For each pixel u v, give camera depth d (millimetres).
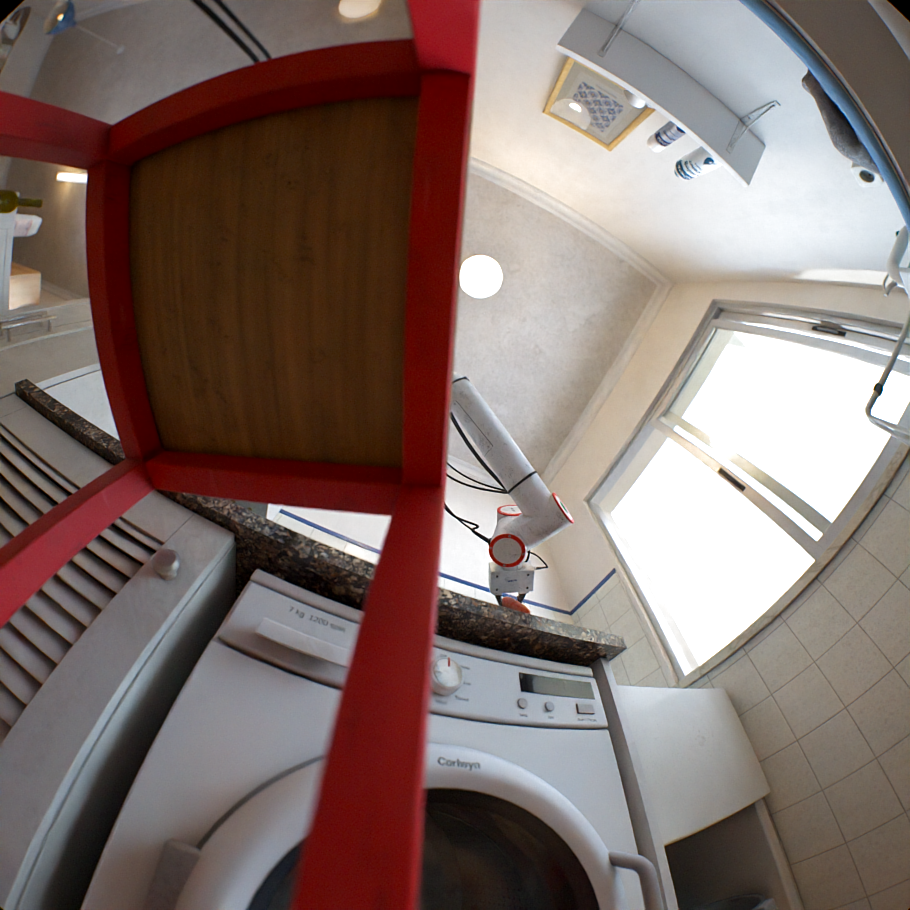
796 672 483
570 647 502
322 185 197
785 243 671
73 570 215
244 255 221
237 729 221
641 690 539
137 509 320
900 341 311
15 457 230
